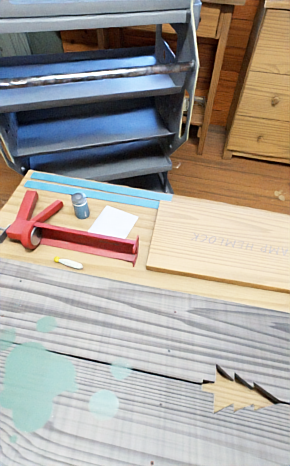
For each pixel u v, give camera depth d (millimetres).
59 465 381
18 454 387
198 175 1835
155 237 625
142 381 443
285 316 511
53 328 487
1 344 470
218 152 1982
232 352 472
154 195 725
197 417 416
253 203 1703
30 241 592
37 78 791
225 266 587
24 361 455
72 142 1182
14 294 522
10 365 451
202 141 1866
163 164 1345
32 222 594
